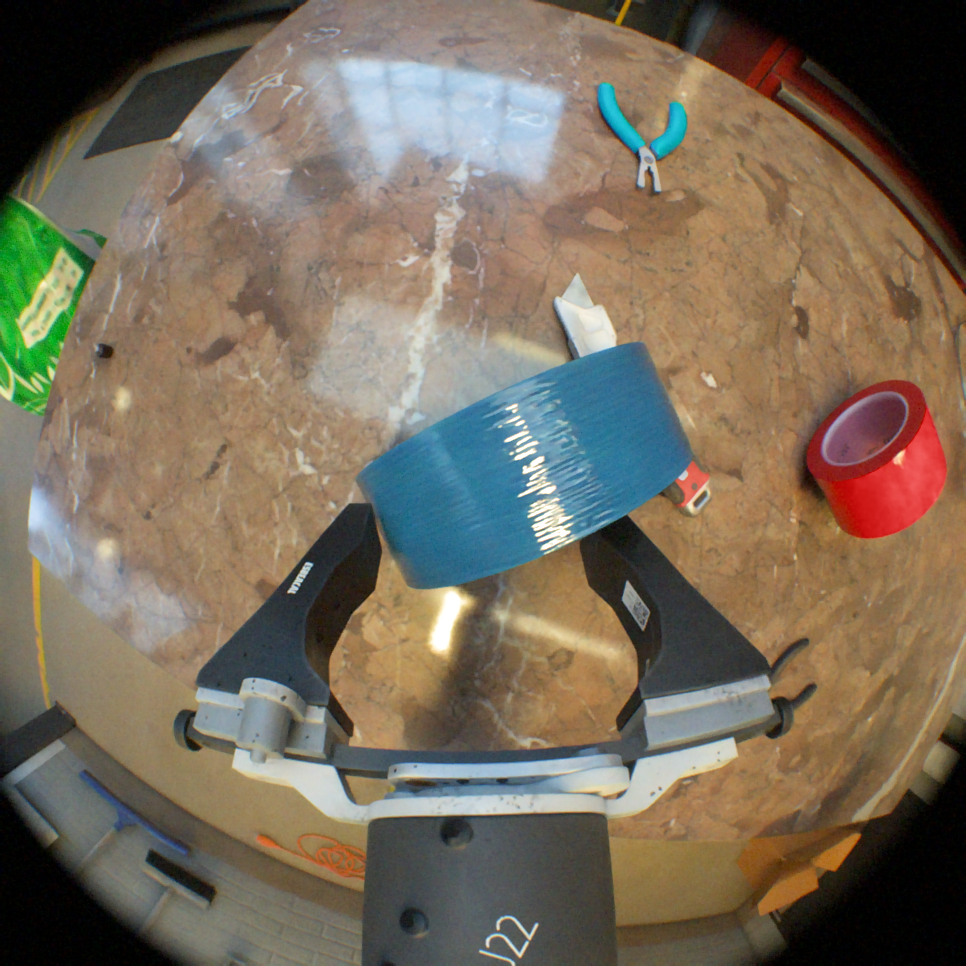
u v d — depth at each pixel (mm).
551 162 244
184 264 252
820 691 269
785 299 247
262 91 238
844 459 238
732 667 97
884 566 260
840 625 264
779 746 273
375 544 158
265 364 258
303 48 232
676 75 230
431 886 53
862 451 233
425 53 234
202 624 272
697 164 240
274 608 118
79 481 266
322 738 90
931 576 260
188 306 255
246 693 85
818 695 269
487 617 267
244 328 256
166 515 266
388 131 243
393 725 274
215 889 778
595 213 247
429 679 271
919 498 153
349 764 90
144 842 826
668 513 260
